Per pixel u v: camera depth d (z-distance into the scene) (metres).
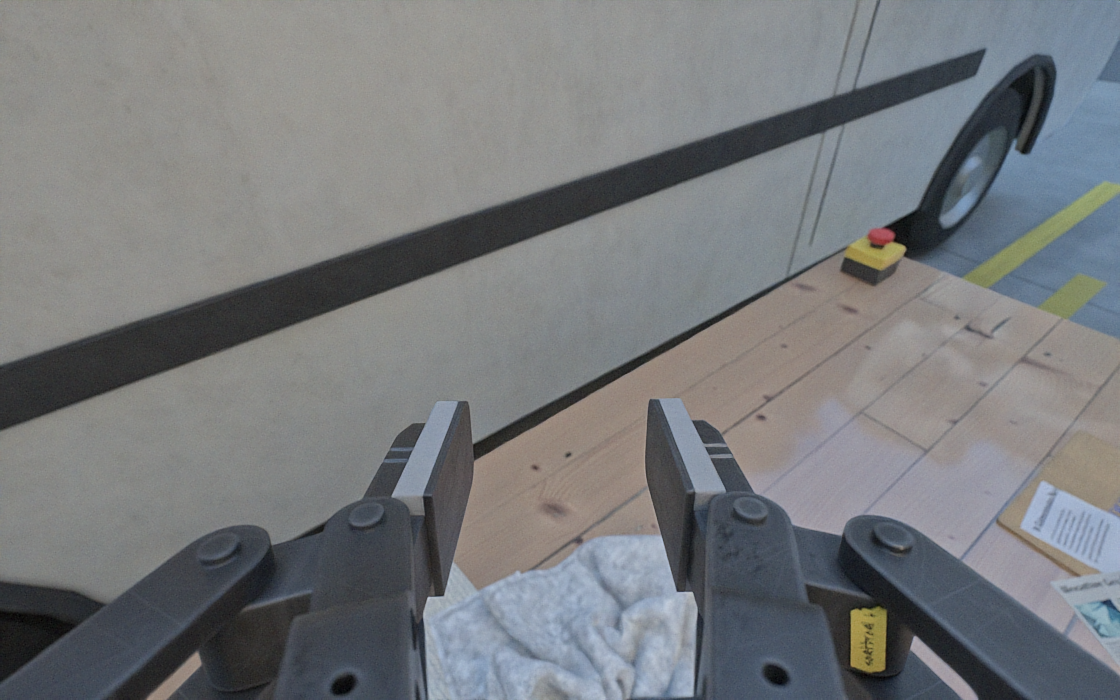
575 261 1.078
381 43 0.678
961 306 0.861
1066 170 3.031
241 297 0.726
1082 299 2.081
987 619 0.061
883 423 0.678
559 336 1.167
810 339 0.814
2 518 0.704
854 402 0.708
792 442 0.661
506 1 0.741
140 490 0.794
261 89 0.630
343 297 0.812
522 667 0.412
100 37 0.532
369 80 0.692
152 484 0.800
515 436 1.668
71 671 0.055
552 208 0.959
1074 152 3.229
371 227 0.794
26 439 0.674
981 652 0.057
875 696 0.073
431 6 0.690
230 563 0.070
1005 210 2.689
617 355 1.332
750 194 1.311
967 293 0.888
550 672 0.408
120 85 0.558
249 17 0.590
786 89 1.187
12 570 0.746
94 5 0.518
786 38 1.104
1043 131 2.350
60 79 0.530
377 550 0.072
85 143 0.565
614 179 1.010
